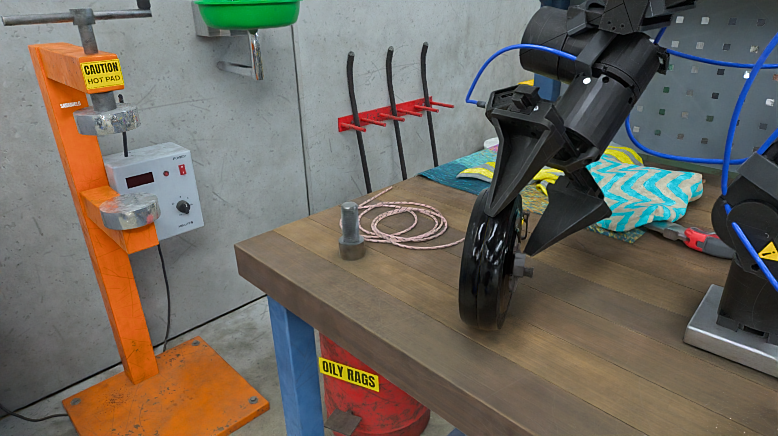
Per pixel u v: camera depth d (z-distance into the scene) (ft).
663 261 1.902
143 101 5.040
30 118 4.418
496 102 1.642
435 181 2.715
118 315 4.862
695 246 1.948
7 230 4.529
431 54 7.786
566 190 1.573
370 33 6.831
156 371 5.316
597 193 1.600
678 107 2.859
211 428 4.668
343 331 1.669
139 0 3.394
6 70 4.207
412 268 1.891
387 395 4.246
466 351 1.460
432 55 7.808
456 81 8.391
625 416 1.230
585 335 1.515
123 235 3.690
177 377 5.290
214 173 5.798
